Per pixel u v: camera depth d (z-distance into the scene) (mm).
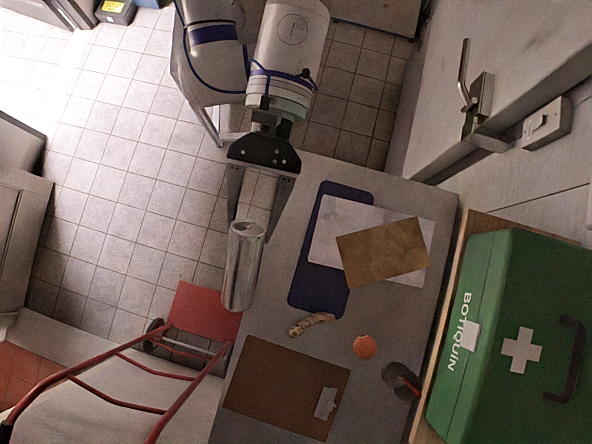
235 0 1046
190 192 1885
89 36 2035
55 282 1813
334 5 1957
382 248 941
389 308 921
